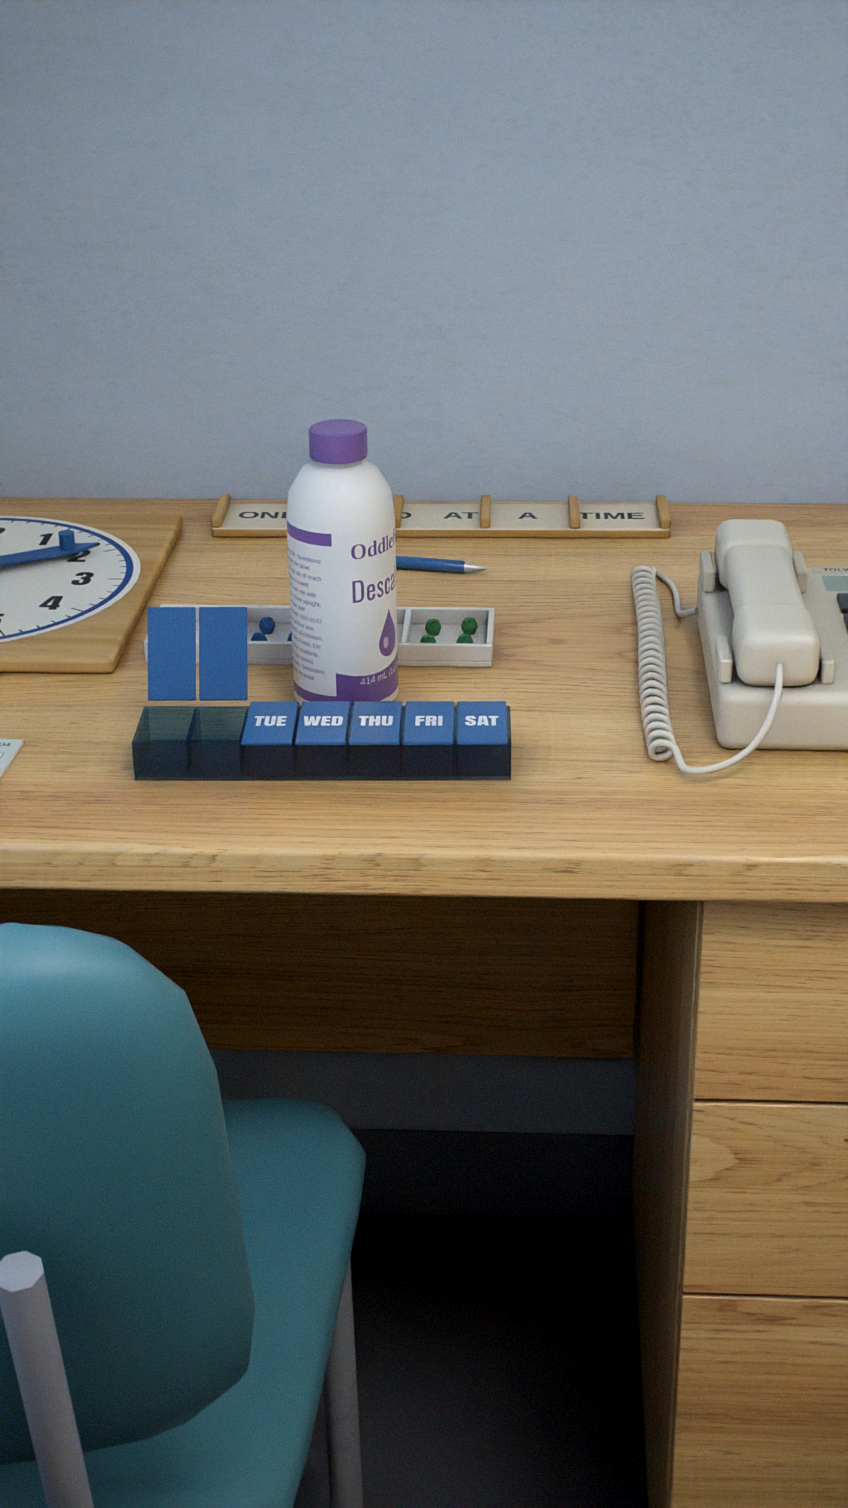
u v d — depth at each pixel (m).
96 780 1.234
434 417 1.660
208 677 1.265
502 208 1.583
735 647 1.253
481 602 1.483
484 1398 1.788
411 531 1.603
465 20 1.524
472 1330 1.865
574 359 1.632
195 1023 0.863
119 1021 0.836
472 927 1.815
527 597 1.491
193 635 1.265
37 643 1.394
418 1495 1.689
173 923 1.830
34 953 0.827
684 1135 1.280
